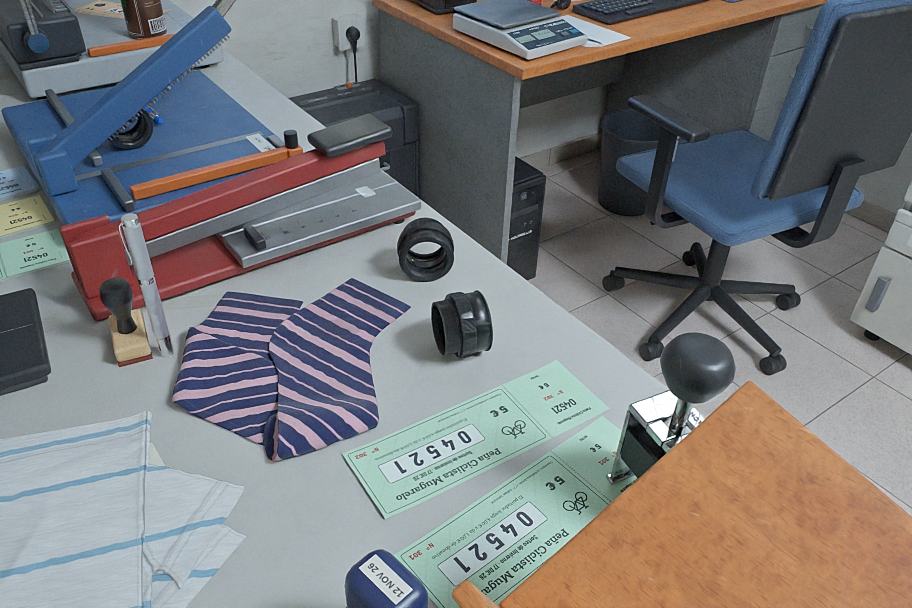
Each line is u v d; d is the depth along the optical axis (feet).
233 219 2.445
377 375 2.114
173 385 2.061
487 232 6.631
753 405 1.232
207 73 3.894
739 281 7.024
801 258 8.025
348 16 6.859
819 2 7.242
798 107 4.837
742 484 1.175
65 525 1.659
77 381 2.064
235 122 3.164
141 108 2.719
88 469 1.785
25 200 2.799
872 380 6.518
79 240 2.159
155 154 2.912
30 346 2.075
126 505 1.705
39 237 2.603
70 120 3.045
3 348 2.066
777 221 5.732
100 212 2.559
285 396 2.014
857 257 8.069
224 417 1.955
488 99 5.954
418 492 1.792
